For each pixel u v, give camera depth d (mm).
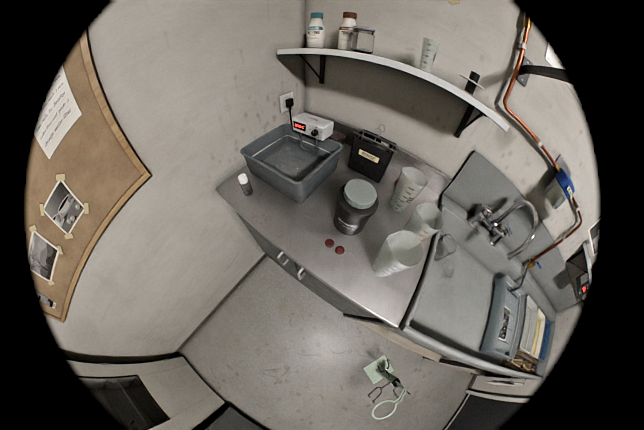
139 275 366
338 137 713
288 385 720
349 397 646
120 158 204
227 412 399
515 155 235
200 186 514
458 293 442
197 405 322
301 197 511
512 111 168
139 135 234
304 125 550
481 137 320
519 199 276
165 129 298
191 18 130
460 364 399
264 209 528
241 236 902
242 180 496
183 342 758
